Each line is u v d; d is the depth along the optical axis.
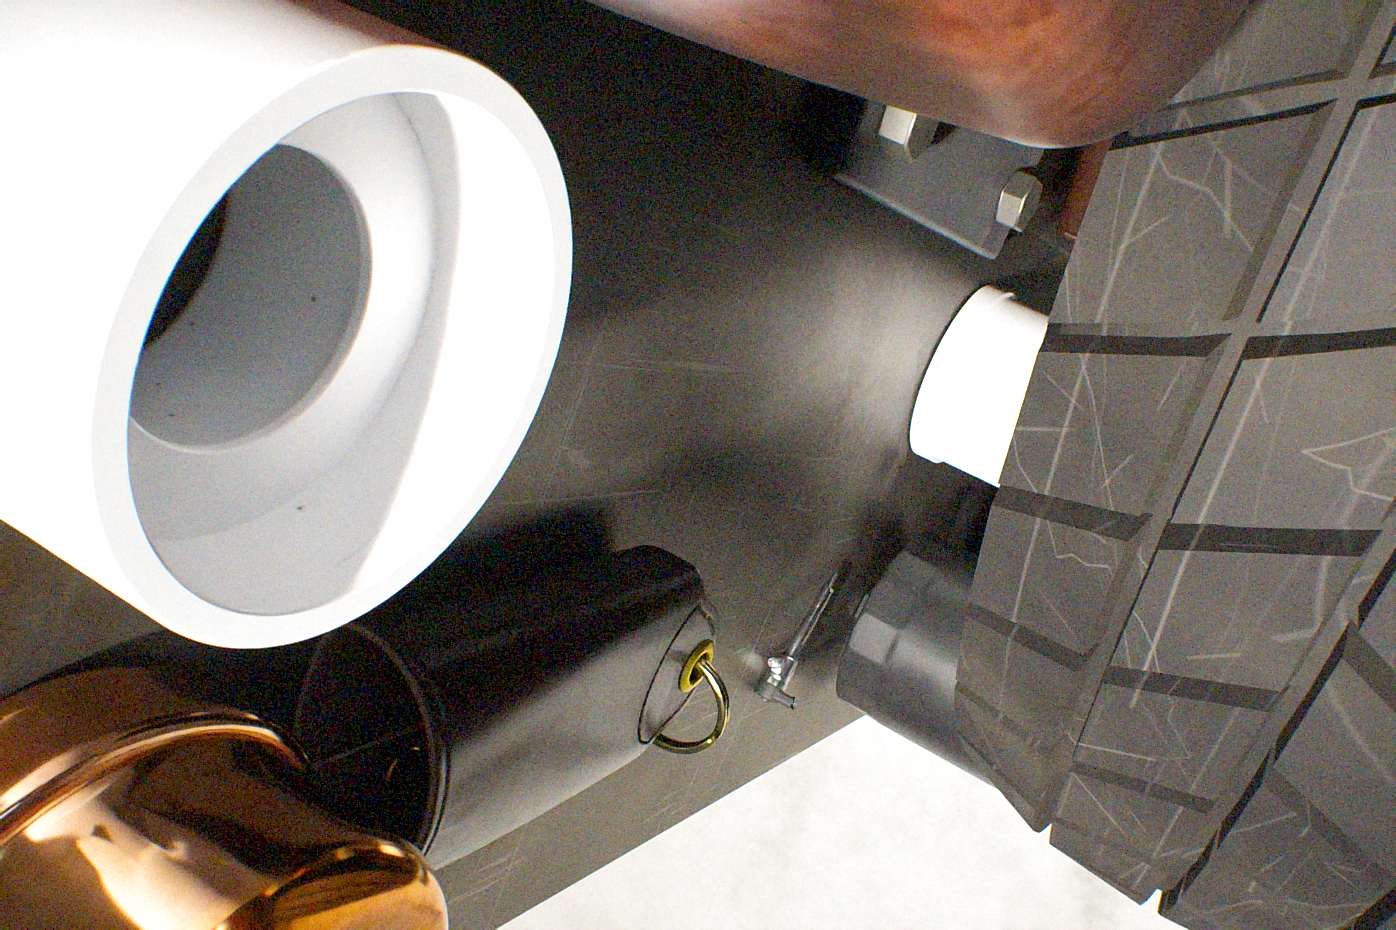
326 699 0.225
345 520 0.153
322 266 0.156
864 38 0.095
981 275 0.452
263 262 0.160
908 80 0.099
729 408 0.320
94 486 0.107
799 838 0.755
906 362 0.424
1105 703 0.204
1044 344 0.184
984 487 0.609
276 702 0.217
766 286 0.307
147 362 0.158
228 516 0.147
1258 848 0.207
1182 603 0.181
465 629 0.226
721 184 0.267
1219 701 0.188
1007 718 0.239
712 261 0.278
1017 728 0.236
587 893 0.815
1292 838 0.200
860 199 0.332
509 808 0.244
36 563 0.162
